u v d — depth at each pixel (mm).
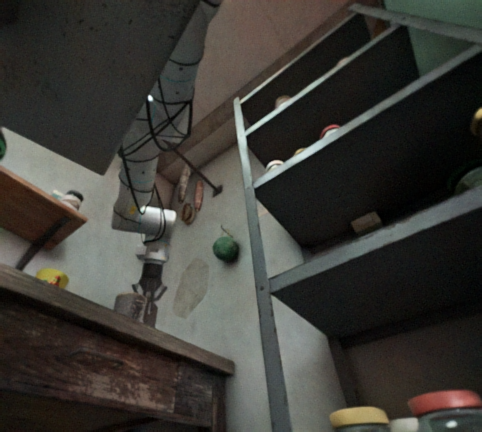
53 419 658
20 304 502
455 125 649
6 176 843
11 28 125
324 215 841
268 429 699
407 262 488
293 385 724
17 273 493
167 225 931
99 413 639
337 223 868
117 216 883
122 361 567
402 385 587
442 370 563
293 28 1450
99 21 124
